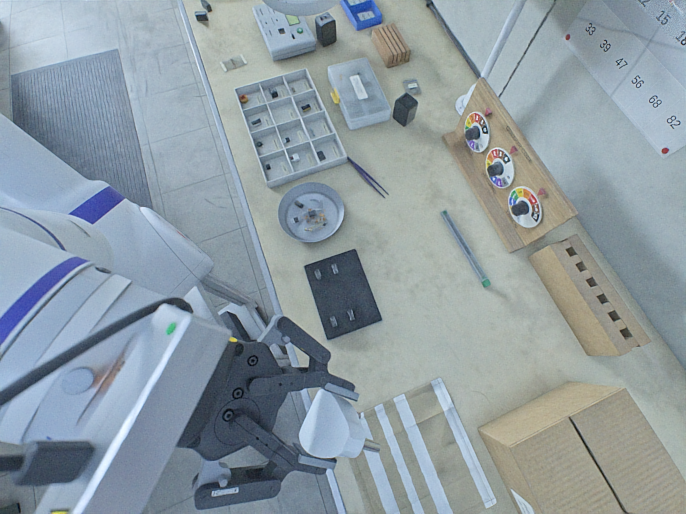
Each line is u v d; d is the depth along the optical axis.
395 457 0.487
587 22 0.493
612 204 0.557
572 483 0.388
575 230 0.621
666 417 0.513
